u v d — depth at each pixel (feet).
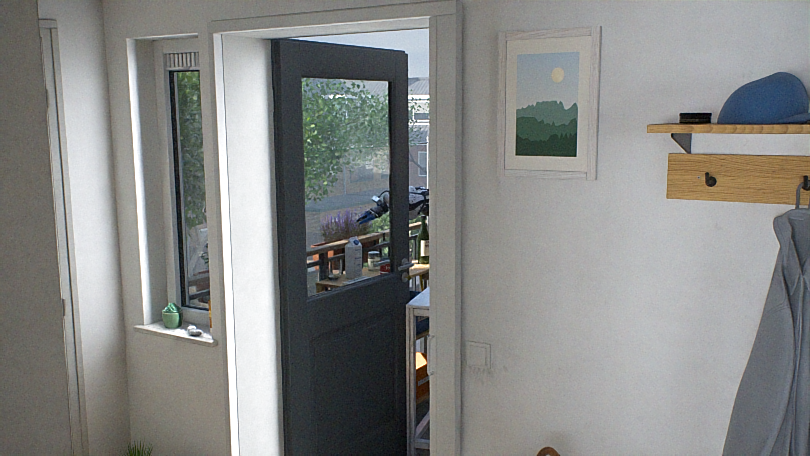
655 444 7.311
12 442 1.691
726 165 6.591
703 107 6.686
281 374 10.860
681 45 6.713
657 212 7.008
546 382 7.813
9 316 1.661
